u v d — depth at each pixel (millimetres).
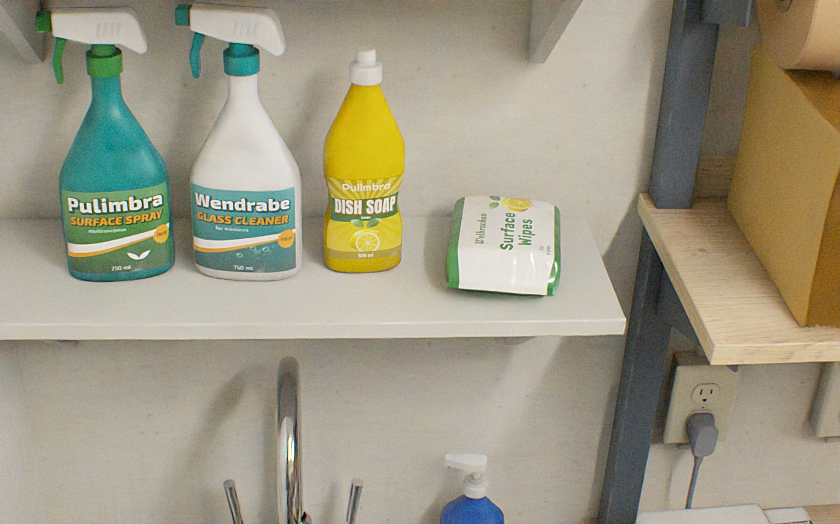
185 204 1272
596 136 1271
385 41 1200
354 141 1118
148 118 1220
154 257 1153
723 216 1258
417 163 1270
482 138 1262
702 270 1158
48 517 1476
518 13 1196
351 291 1160
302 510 1419
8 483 1285
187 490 1469
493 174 1284
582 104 1251
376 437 1449
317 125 1240
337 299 1147
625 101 1253
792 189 1085
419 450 1464
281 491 1160
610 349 1411
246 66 1068
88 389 1382
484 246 1143
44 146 1225
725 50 1232
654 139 1278
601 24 1208
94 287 1147
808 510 1556
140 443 1427
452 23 1196
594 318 1136
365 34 1194
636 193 1309
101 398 1390
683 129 1221
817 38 997
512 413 1447
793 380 1460
